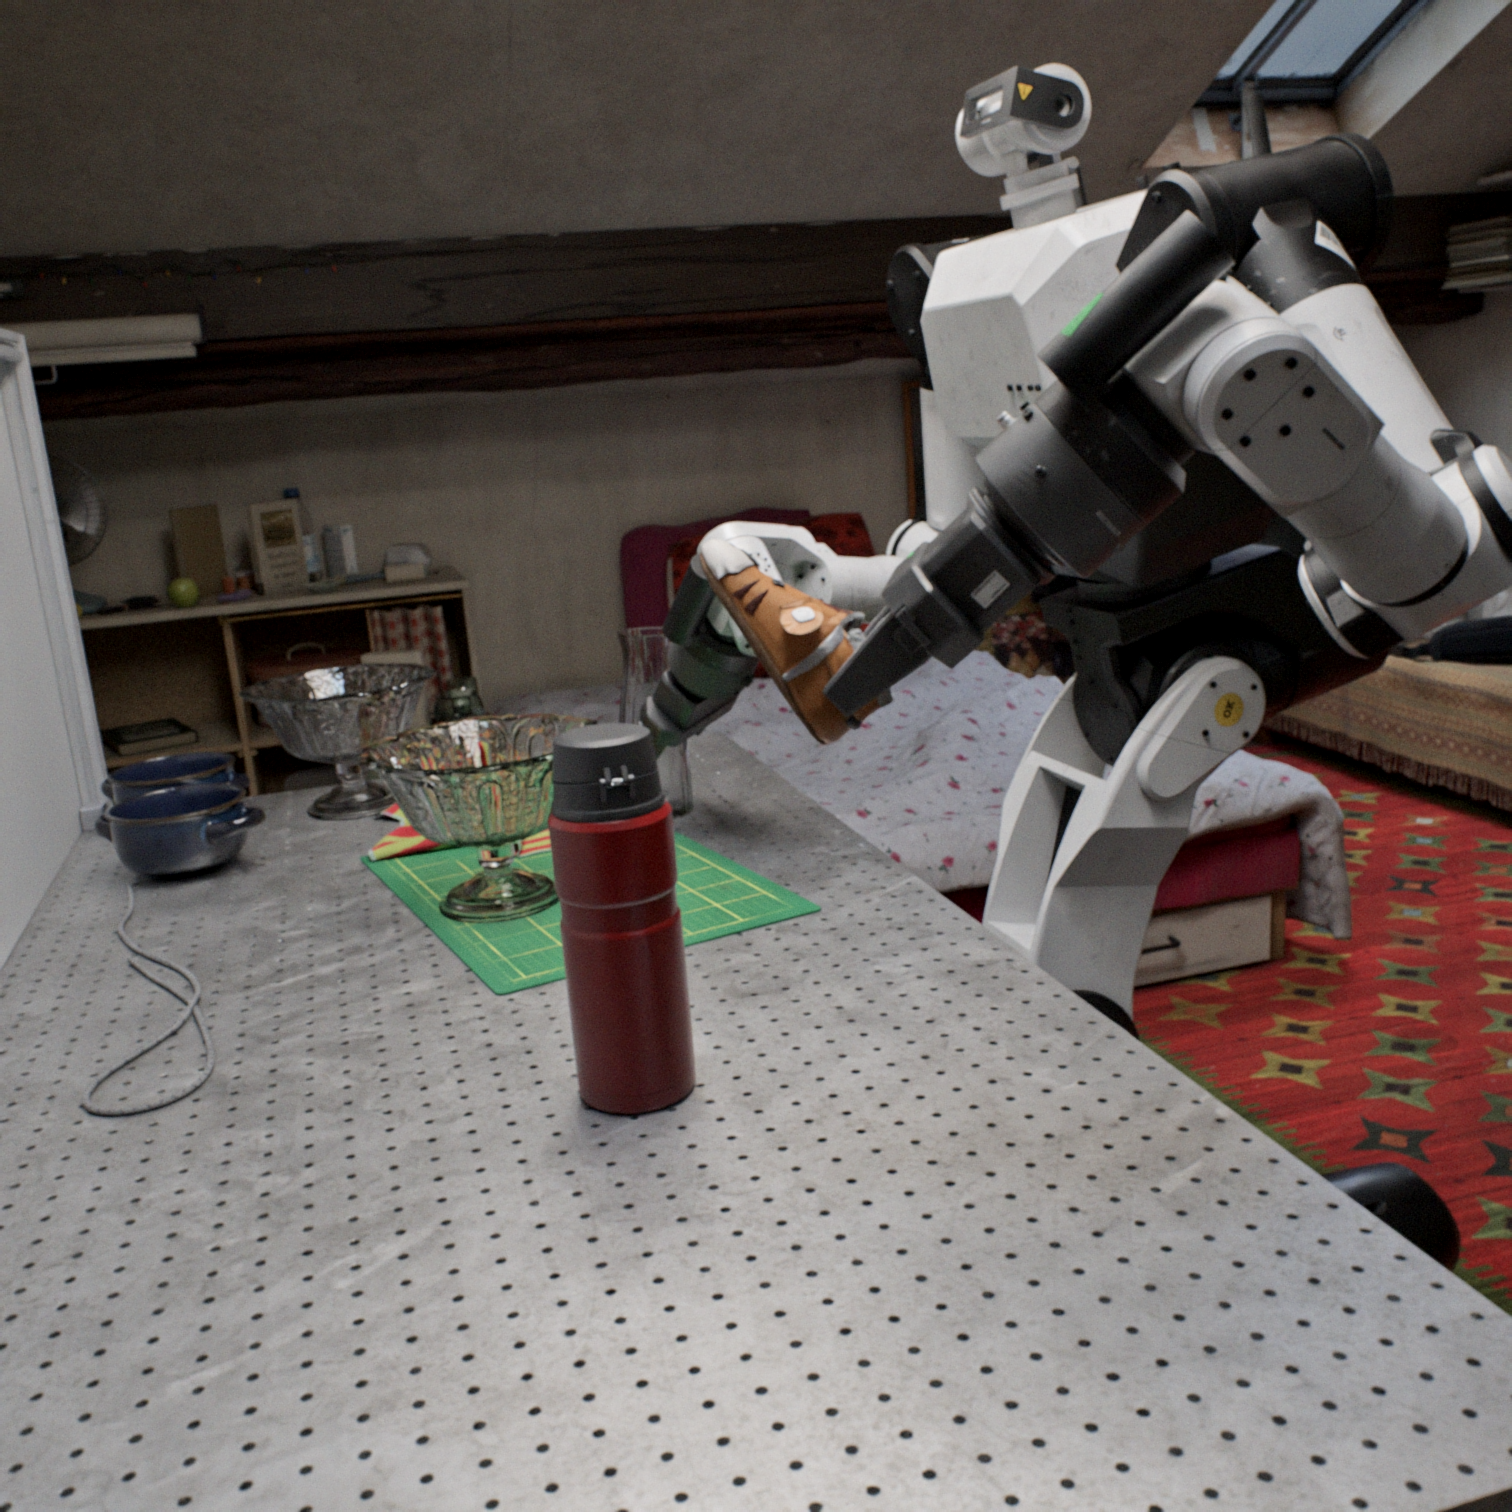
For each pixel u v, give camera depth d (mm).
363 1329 724
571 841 880
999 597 738
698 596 1329
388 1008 1120
